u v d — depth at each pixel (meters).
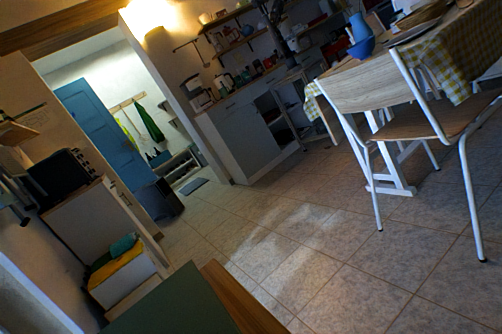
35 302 1.146
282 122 3.511
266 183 2.734
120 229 1.874
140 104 4.908
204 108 2.735
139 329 0.269
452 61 0.891
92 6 2.564
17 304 1.120
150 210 3.494
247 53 3.274
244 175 2.855
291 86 3.152
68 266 1.573
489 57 1.025
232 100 2.736
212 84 3.103
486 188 1.248
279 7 2.561
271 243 1.766
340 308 1.105
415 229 1.256
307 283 1.312
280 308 1.265
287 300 1.285
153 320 0.270
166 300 0.290
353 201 1.698
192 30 2.978
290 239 1.698
